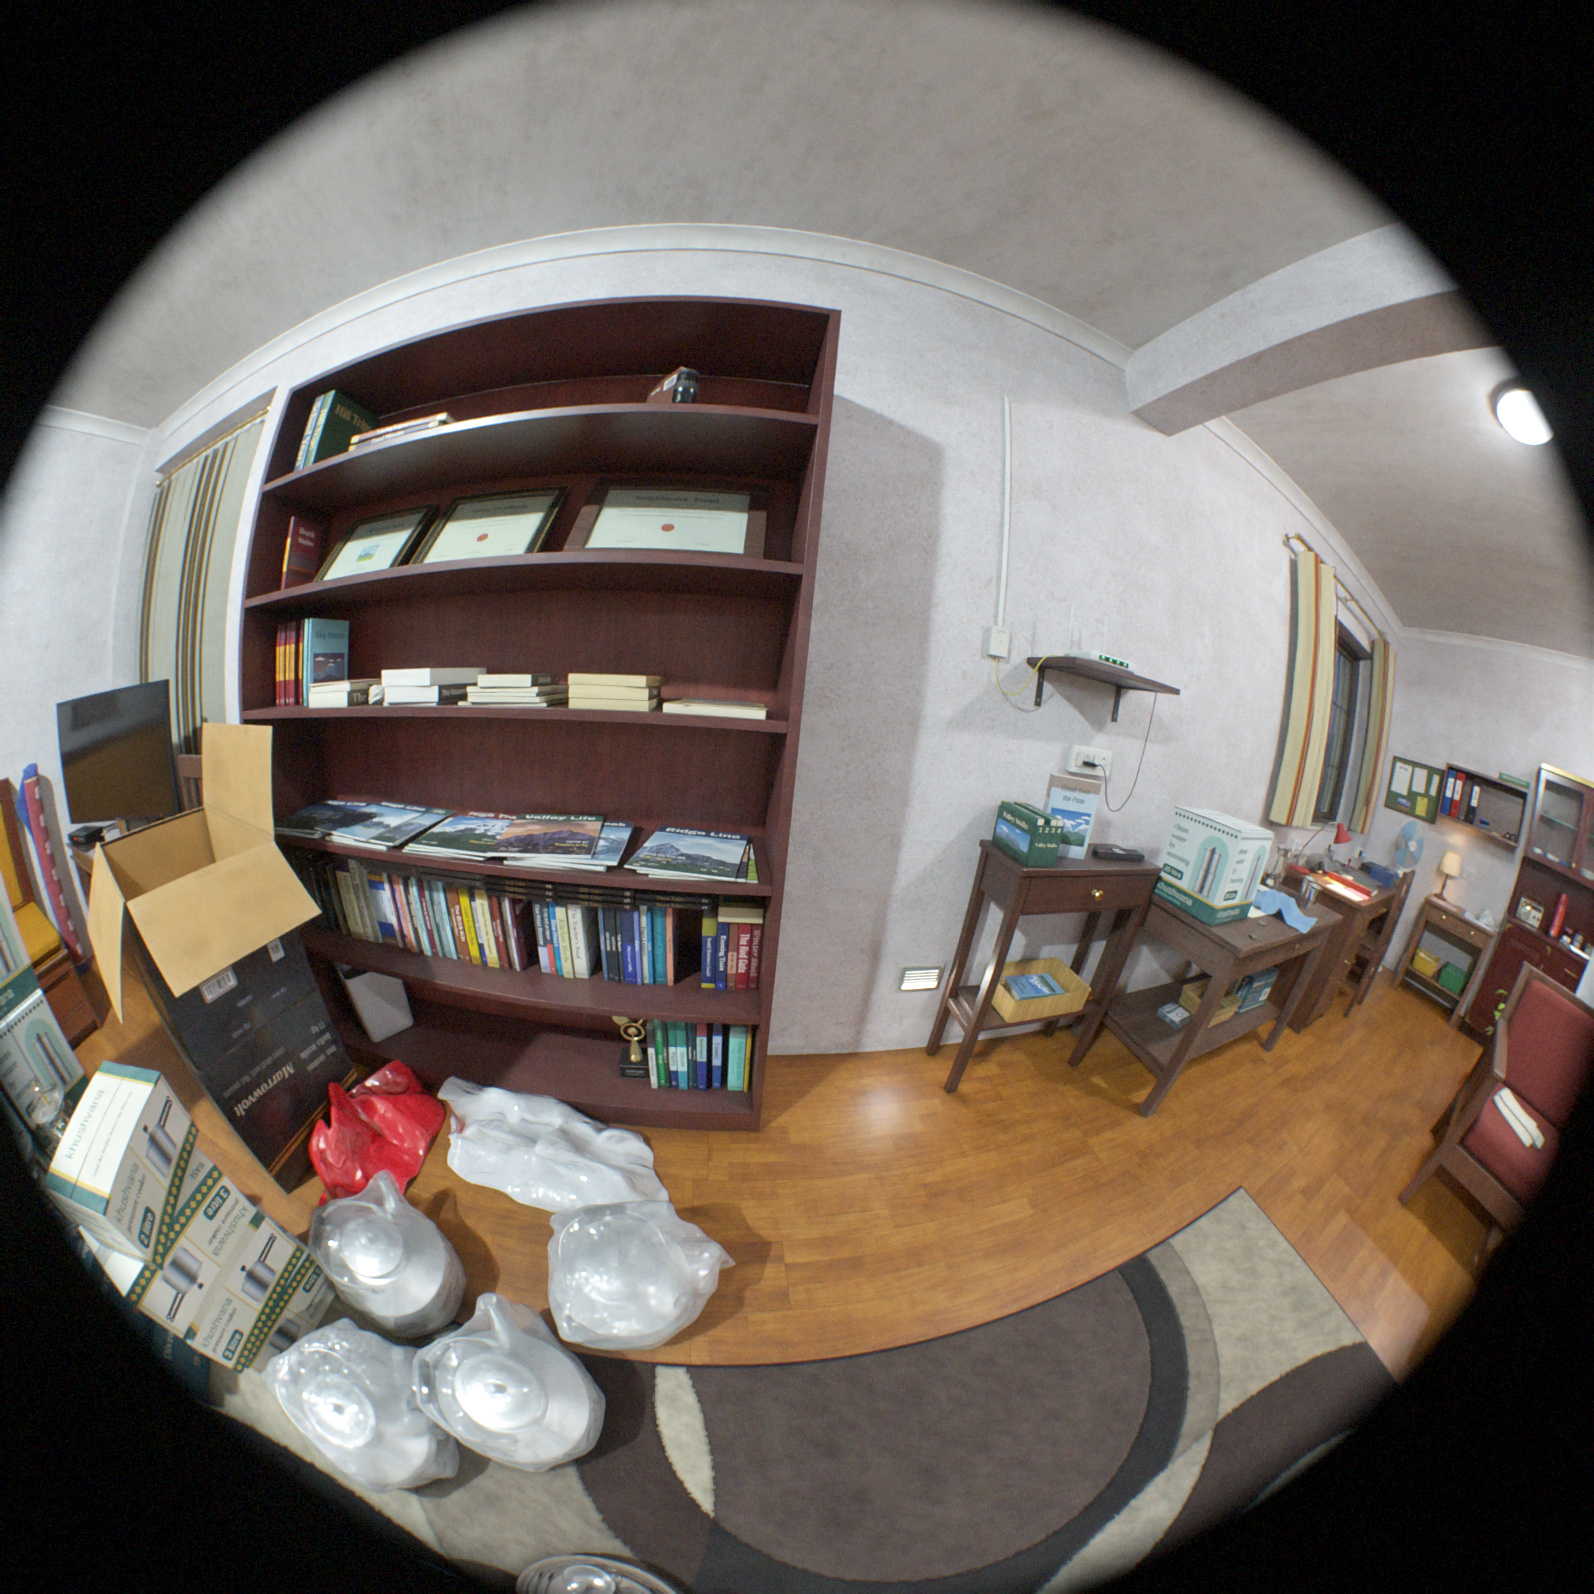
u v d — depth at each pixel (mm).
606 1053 1272
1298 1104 896
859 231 700
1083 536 1151
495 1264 582
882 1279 708
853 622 1159
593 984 1069
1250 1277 382
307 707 736
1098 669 1033
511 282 702
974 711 1259
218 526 717
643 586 990
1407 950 1386
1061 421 1037
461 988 938
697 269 794
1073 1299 556
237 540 746
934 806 1318
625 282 780
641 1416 323
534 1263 622
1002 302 873
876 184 493
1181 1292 454
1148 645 1268
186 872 619
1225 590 1246
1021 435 1047
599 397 889
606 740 1144
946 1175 1013
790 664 899
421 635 996
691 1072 1181
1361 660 1614
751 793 1225
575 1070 1175
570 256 697
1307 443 770
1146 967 1662
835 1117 1236
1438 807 1167
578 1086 1117
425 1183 712
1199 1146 912
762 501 979
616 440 787
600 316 617
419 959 987
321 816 906
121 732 513
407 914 981
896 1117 1239
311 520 748
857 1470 231
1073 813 1213
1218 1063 1270
